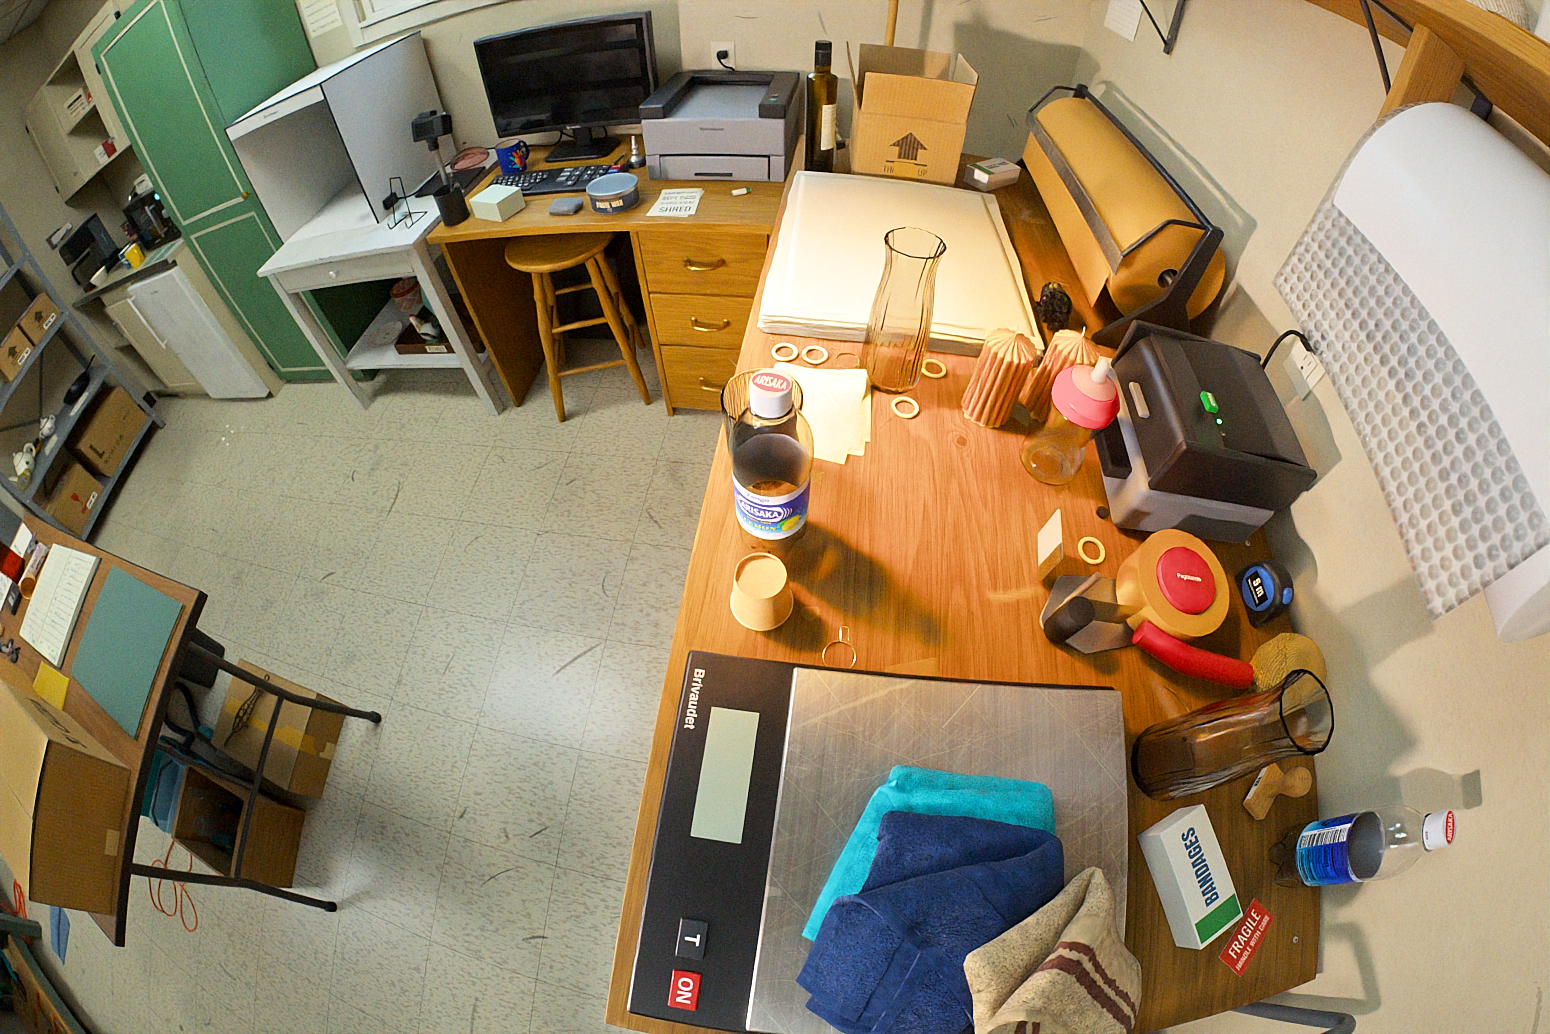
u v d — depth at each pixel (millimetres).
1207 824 389
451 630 1464
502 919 1071
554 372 1692
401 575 1551
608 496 1703
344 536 1622
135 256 1223
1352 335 439
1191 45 639
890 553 586
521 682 1395
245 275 1466
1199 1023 454
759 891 384
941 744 427
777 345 743
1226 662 466
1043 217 989
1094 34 1010
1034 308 786
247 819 832
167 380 1901
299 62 1089
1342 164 392
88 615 618
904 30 1183
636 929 396
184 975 757
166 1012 646
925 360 733
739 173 1298
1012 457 655
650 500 1696
